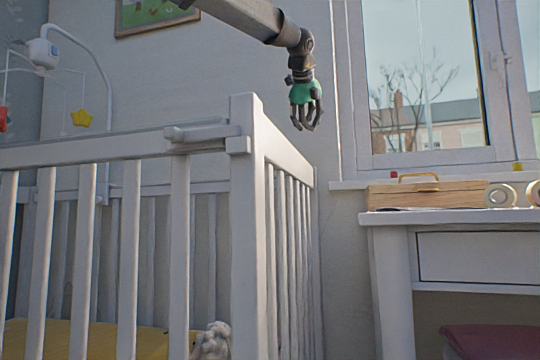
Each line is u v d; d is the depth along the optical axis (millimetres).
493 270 486
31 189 1319
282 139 585
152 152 447
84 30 1435
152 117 1268
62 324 1088
